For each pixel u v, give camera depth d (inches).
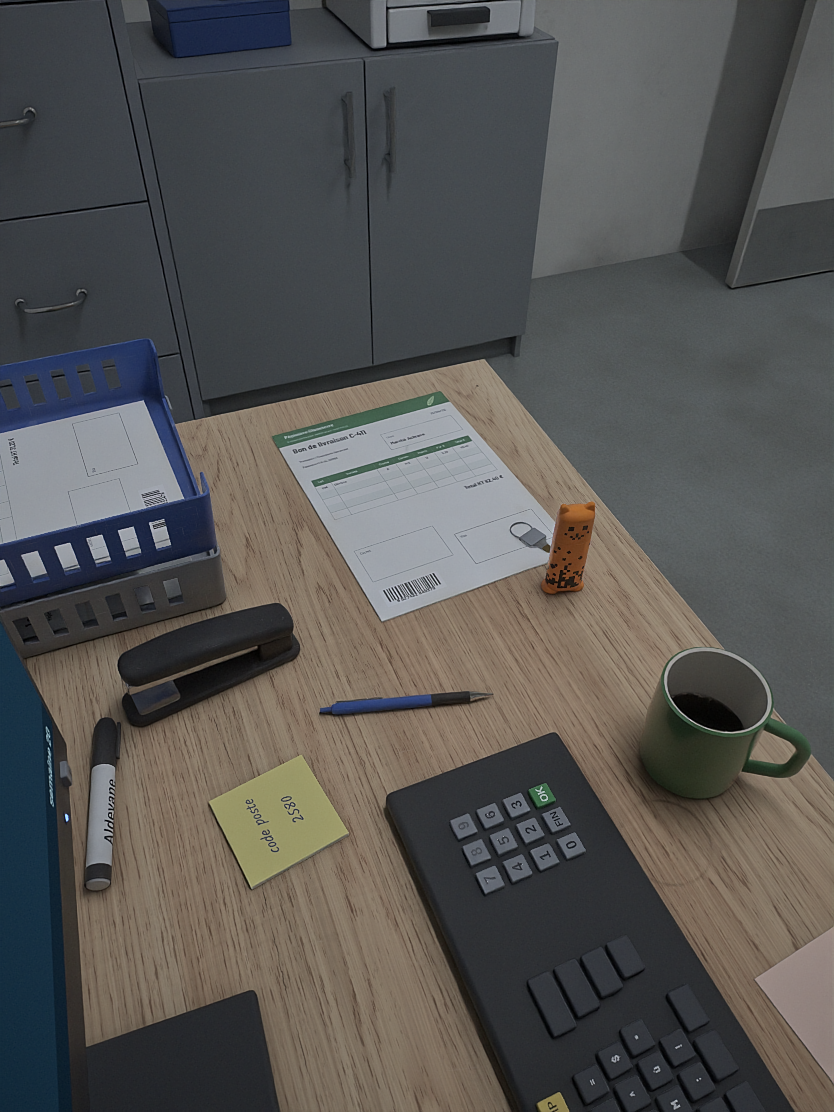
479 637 29.47
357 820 24.59
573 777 25.00
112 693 27.53
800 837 24.49
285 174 71.77
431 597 30.63
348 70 68.19
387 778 25.56
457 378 40.67
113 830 24.23
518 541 32.76
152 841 24.02
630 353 96.84
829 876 23.69
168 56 67.69
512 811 24.03
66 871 18.58
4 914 13.77
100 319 65.94
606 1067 19.52
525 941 21.67
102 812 23.91
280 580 31.18
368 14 67.90
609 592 31.08
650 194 107.20
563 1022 20.16
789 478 81.70
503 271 86.59
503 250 84.93
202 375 81.42
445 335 89.14
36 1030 14.00
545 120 77.43
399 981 21.53
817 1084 20.10
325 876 23.41
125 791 25.10
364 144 72.62
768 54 100.38
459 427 37.81
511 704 27.53
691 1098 19.16
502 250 84.88
